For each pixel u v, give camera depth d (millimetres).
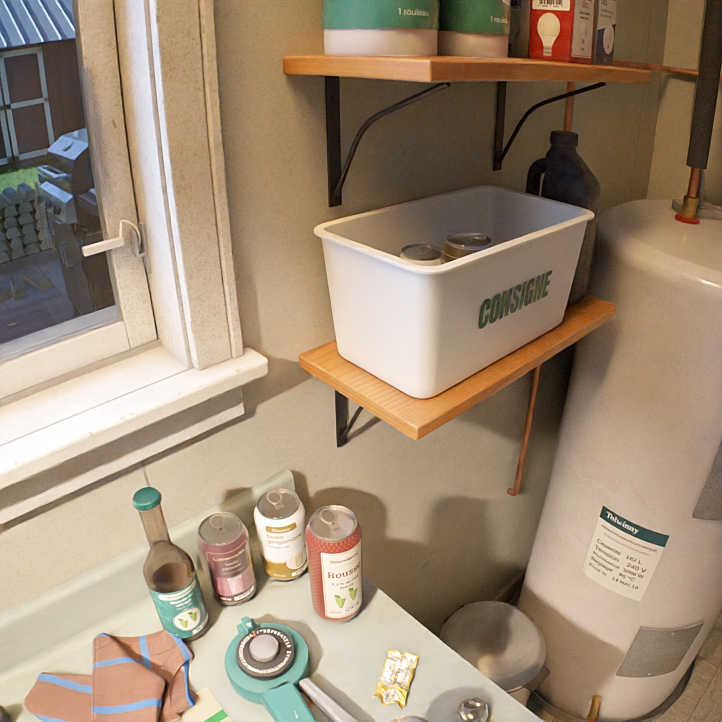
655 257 881
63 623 649
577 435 1158
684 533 1007
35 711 562
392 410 671
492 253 628
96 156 572
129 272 662
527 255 697
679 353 885
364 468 982
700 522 985
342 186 710
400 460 1047
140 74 530
